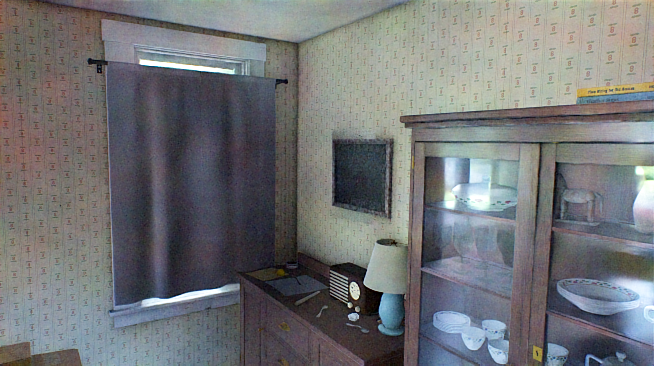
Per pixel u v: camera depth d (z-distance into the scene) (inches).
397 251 76.11
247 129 113.16
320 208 117.11
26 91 89.68
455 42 76.62
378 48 94.23
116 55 97.62
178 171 105.08
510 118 51.27
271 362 100.62
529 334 51.18
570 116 45.35
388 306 78.70
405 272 75.75
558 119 46.39
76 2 89.94
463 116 56.15
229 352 120.38
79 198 96.75
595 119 43.27
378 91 94.81
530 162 50.19
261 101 116.05
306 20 100.68
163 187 102.41
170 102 103.03
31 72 89.86
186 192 107.41
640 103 39.41
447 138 60.44
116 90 96.05
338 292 93.59
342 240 108.88
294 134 125.68
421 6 83.10
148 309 105.34
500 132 53.35
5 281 90.57
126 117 97.56
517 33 66.57
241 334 116.59
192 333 114.00
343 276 91.73
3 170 88.72
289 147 125.15
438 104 80.51
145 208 103.08
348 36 103.26
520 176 51.33
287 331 93.02
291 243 128.39
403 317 79.55
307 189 122.59
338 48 106.94
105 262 100.86
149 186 103.06
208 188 109.41
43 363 60.02
